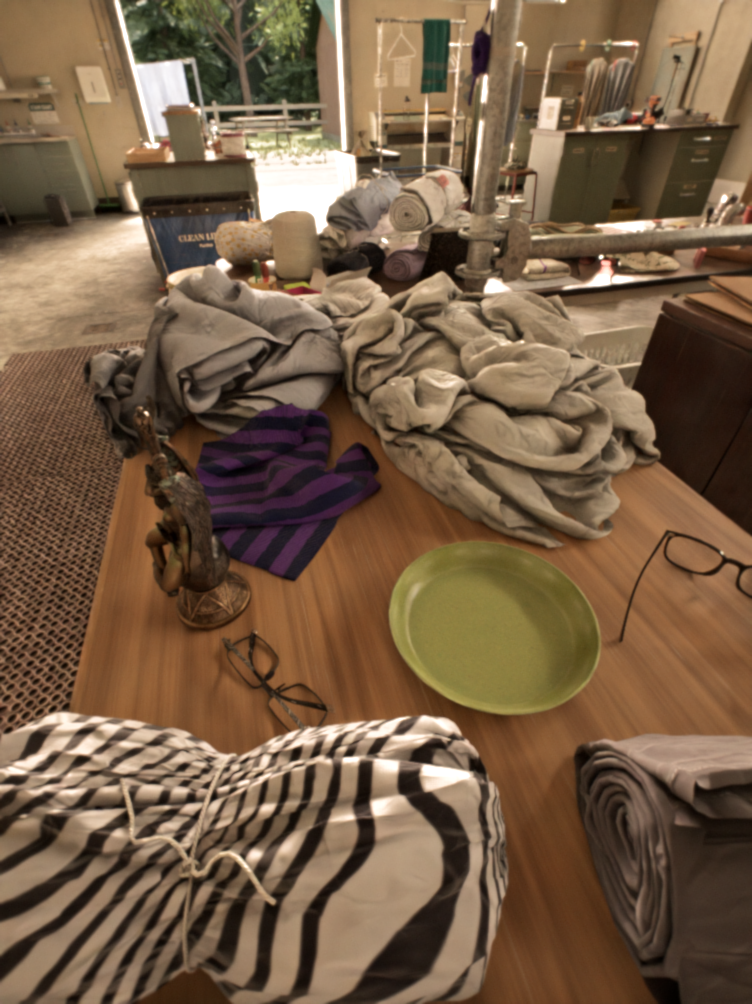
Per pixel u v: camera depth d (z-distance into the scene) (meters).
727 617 0.503
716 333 0.868
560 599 0.512
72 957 0.240
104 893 0.250
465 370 0.733
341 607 0.523
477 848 0.264
